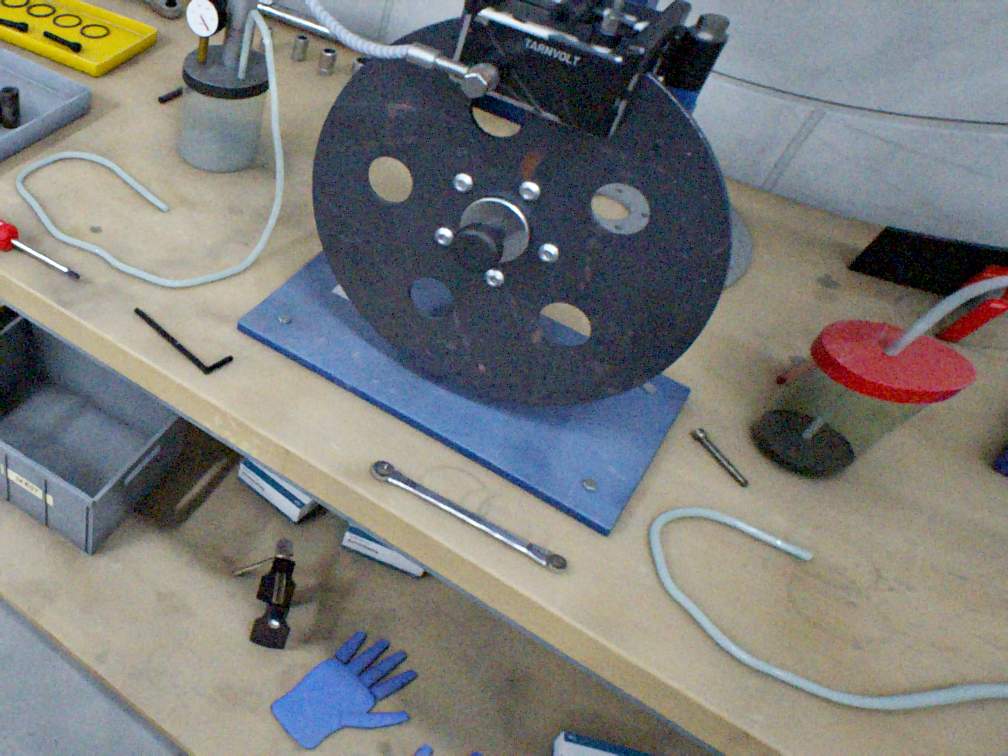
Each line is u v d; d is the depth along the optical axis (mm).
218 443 1701
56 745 1492
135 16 1299
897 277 900
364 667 1389
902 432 766
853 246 947
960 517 707
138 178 1020
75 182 1014
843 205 984
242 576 1504
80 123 1099
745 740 590
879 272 906
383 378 793
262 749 1307
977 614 651
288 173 1028
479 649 1415
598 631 635
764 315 870
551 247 637
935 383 651
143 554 1532
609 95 521
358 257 760
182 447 1648
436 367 765
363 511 730
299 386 800
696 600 652
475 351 730
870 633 636
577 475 720
